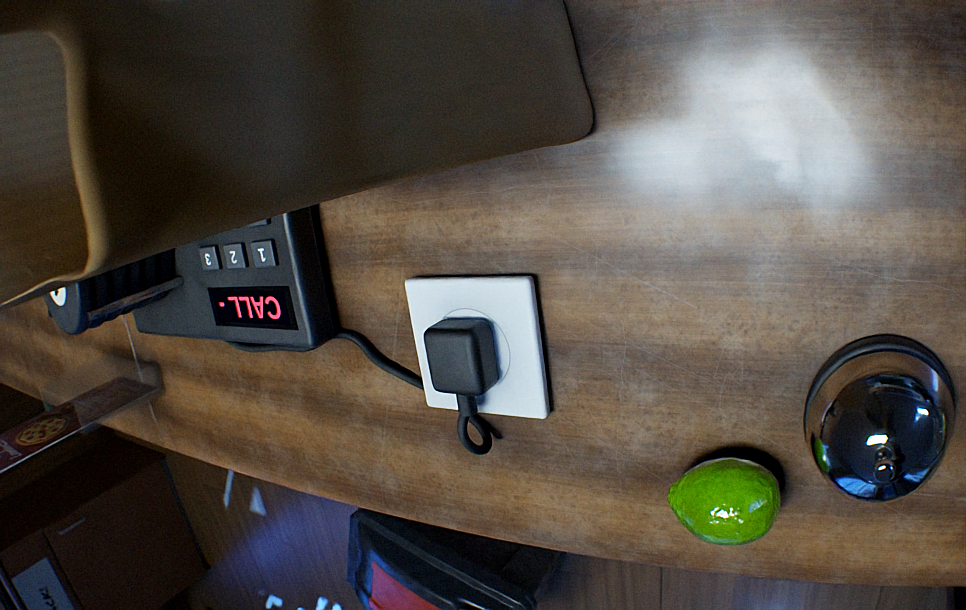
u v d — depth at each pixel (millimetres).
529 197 345
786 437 317
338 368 460
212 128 125
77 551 2111
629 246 328
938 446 239
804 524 326
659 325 333
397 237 396
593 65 304
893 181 251
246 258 425
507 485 419
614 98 305
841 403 261
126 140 107
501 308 362
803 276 288
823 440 269
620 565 1565
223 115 128
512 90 242
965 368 256
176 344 565
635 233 324
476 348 352
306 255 410
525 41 257
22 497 2231
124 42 105
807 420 288
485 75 227
